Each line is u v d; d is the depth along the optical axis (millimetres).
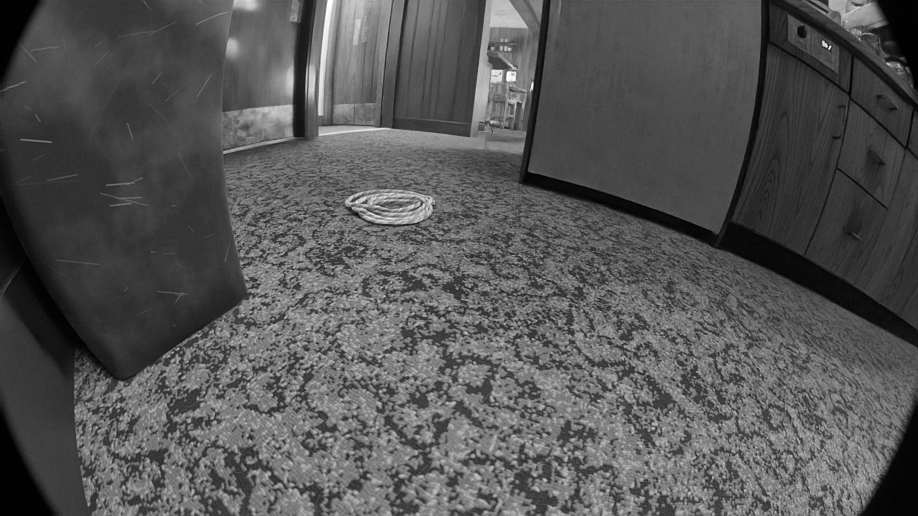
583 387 204
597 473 130
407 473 132
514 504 115
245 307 236
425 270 352
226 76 1057
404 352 228
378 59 2417
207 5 93
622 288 355
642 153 628
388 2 2015
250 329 212
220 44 126
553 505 113
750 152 441
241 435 121
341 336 233
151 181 116
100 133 63
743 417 137
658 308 314
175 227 148
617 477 124
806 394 121
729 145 473
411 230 454
